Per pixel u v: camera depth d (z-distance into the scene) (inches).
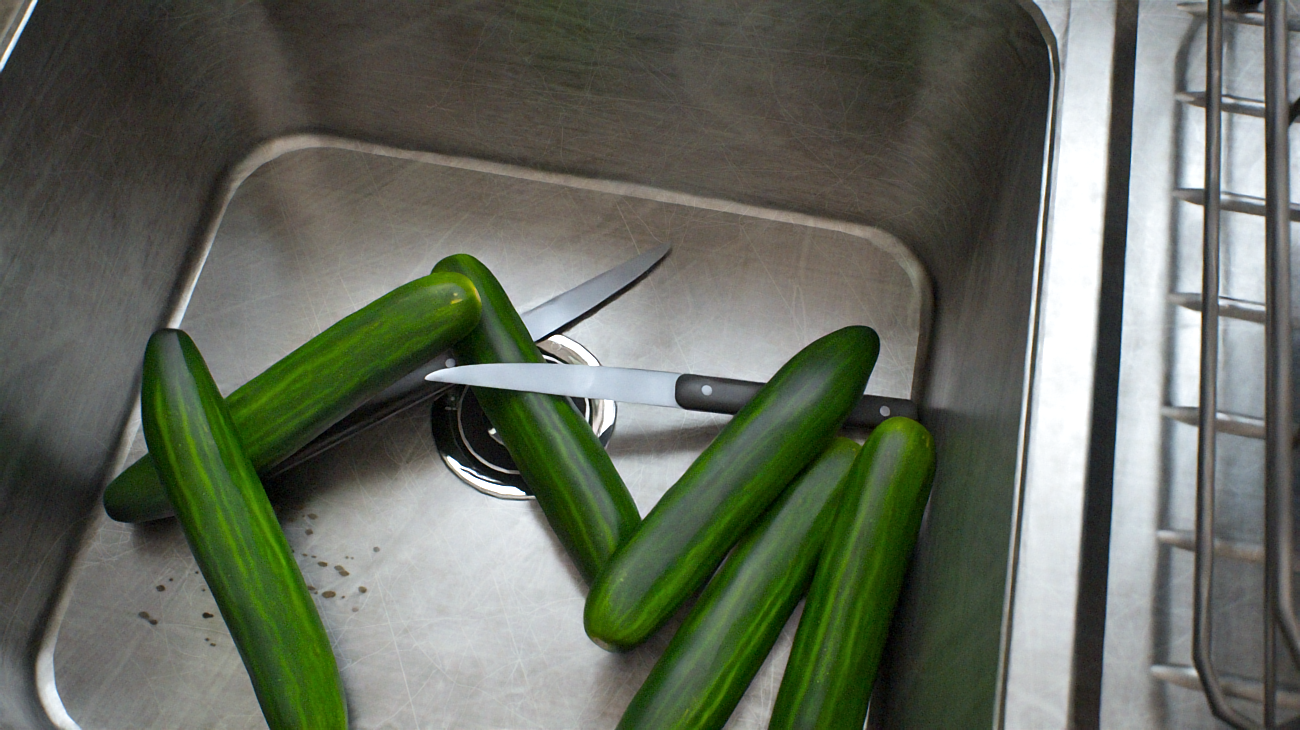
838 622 21.45
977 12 21.38
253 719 22.87
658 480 24.72
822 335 26.00
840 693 21.30
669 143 26.13
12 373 21.64
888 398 24.97
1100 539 16.77
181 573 24.03
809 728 21.10
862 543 21.68
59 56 21.63
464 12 24.09
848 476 22.78
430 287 23.26
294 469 24.90
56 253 22.35
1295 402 17.69
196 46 25.22
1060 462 17.08
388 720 22.84
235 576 21.70
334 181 27.73
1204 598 15.62
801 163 25.83
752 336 26.01
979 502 18.87
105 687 23.14
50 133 21.70
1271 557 13.60
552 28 23.99
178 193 25.97
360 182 27.71
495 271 26.72
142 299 25.25
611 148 26.64
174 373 22.15
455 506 24.54
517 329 24.50
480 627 23.54
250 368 25.84
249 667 21.81
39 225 21.78
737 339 25.98
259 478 24.83
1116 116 19.51
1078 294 18.16
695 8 22.84
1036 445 17.19
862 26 22.41
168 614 23.70
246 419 23.28
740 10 22.67
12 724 21.30
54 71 21.56
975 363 21.14
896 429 22.36
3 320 21.22
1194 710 15.93
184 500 21.79
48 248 22.11
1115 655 16.23
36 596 23.20
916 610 21.76
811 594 22.03
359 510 24.53
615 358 25.84
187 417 21.94
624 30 23.66
